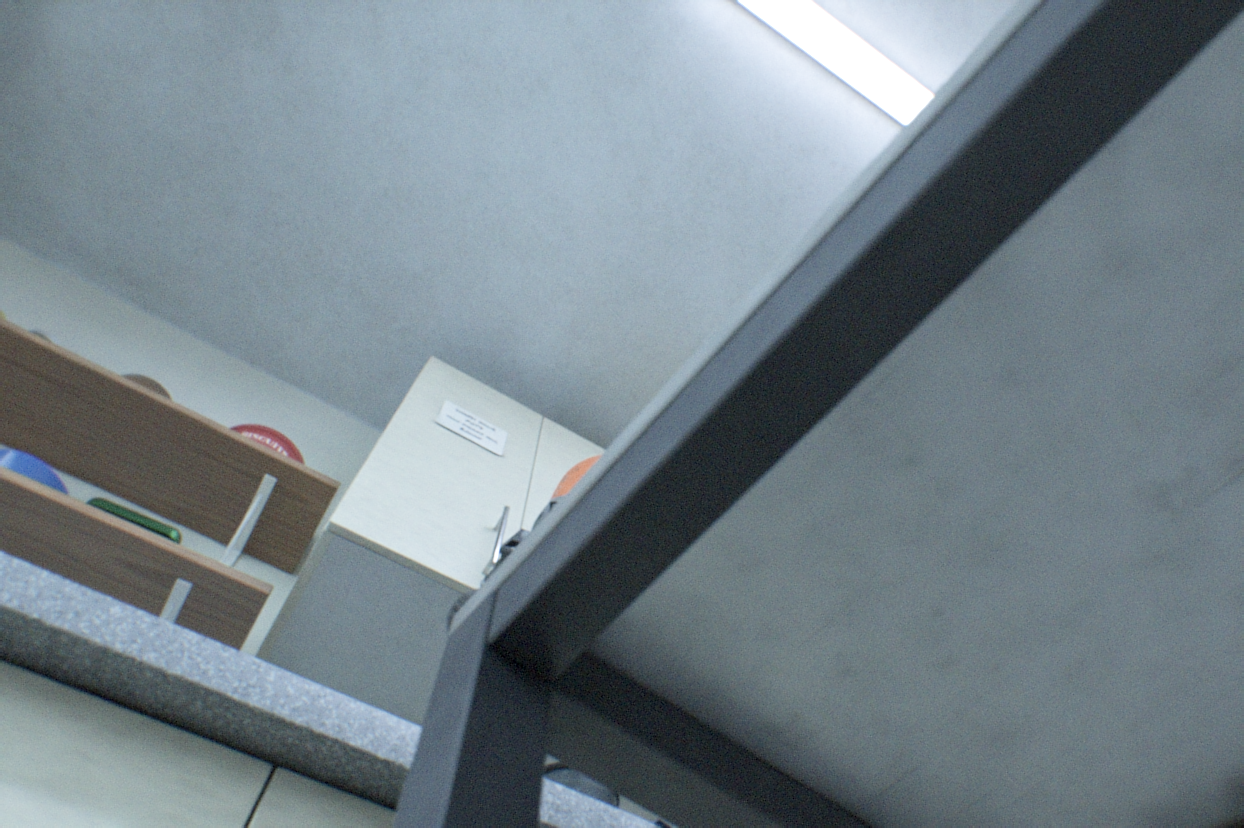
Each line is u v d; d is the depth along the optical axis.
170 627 0.518
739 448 0.283
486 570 1.228
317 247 1.795
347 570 1.175
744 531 0.344
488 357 1.918
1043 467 0.331
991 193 0.244
